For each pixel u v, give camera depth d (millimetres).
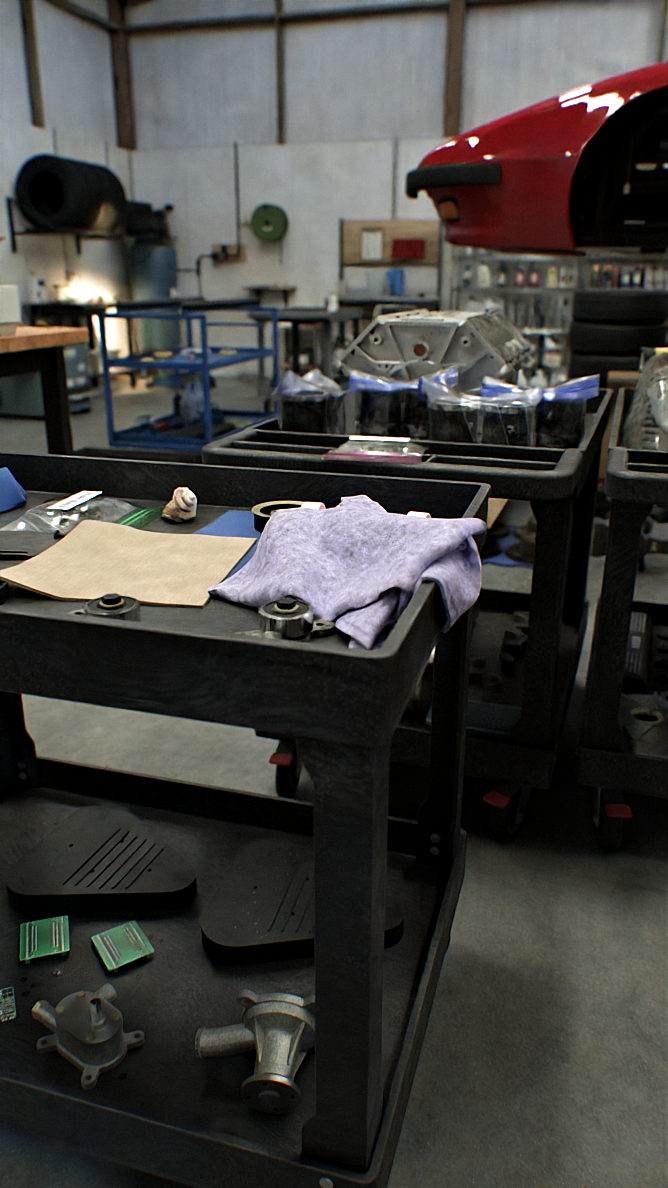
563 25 8183
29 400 7066
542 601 1654
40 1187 1157
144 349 9645
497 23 8342
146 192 9704
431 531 963
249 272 9660
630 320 5665
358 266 9305
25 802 1683
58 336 2849
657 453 1529
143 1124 985
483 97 8571
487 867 1782
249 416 6060
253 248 9563
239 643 741
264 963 1292
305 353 9498
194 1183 992
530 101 8462
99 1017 1120
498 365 1909
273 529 1053
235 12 8977
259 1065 1057
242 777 2098
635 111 3152
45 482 1501
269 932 1304
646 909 1665
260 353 5586
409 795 2027
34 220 7851
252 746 2235
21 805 1674
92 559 1139
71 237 8751
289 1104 1047
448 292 9128
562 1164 1188
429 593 853
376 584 911
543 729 1736
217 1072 1116
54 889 1394
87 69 8952
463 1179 1168
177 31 9197
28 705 2445
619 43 8108
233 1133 1037
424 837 1502
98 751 2211
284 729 759
